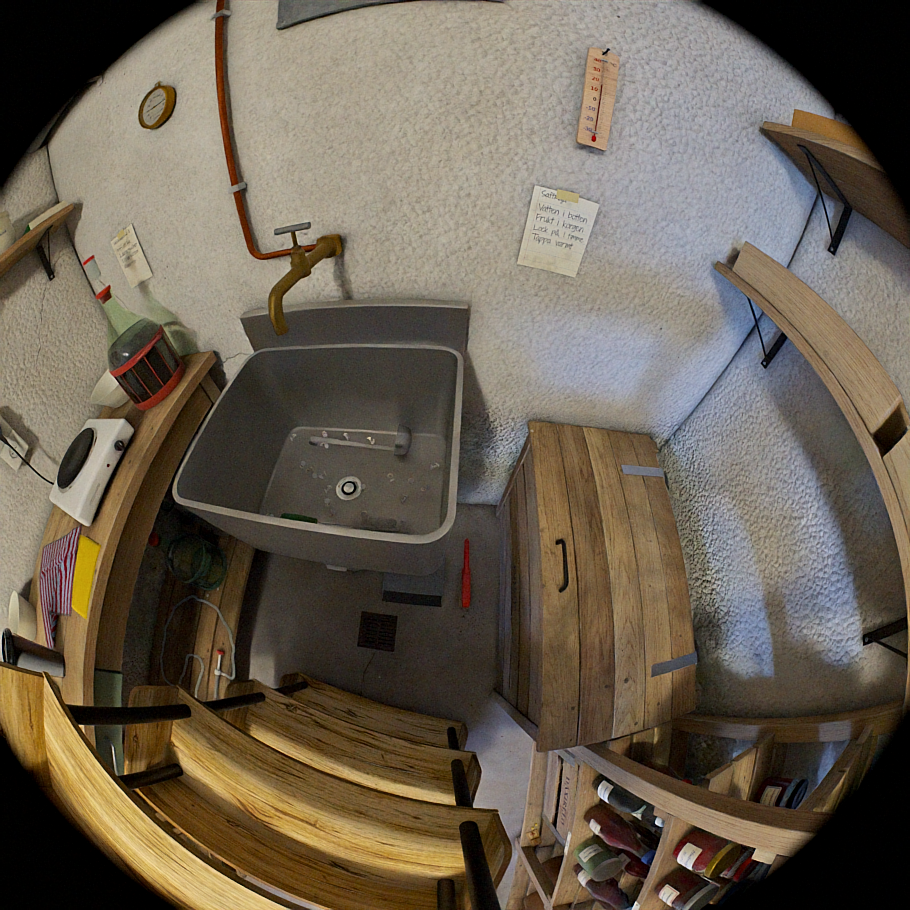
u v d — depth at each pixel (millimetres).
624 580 578
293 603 1059
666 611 529
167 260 389
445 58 150
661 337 553
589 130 220
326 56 119
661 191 285
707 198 255
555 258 450
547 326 588
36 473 244
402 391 717
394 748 529
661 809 151
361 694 883
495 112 235
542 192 346
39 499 264
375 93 203
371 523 651
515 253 458
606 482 722
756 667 319
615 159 265
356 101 212
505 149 293
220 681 655
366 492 739
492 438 940
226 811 169
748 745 210
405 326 577
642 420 803
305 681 843
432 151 304
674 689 418
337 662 945
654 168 253
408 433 753
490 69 165
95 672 194
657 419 787
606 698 432
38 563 215
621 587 570
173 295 476
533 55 129
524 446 904
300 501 714
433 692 907
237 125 191
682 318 497
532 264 468
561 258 448
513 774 700
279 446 784
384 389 714
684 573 578
